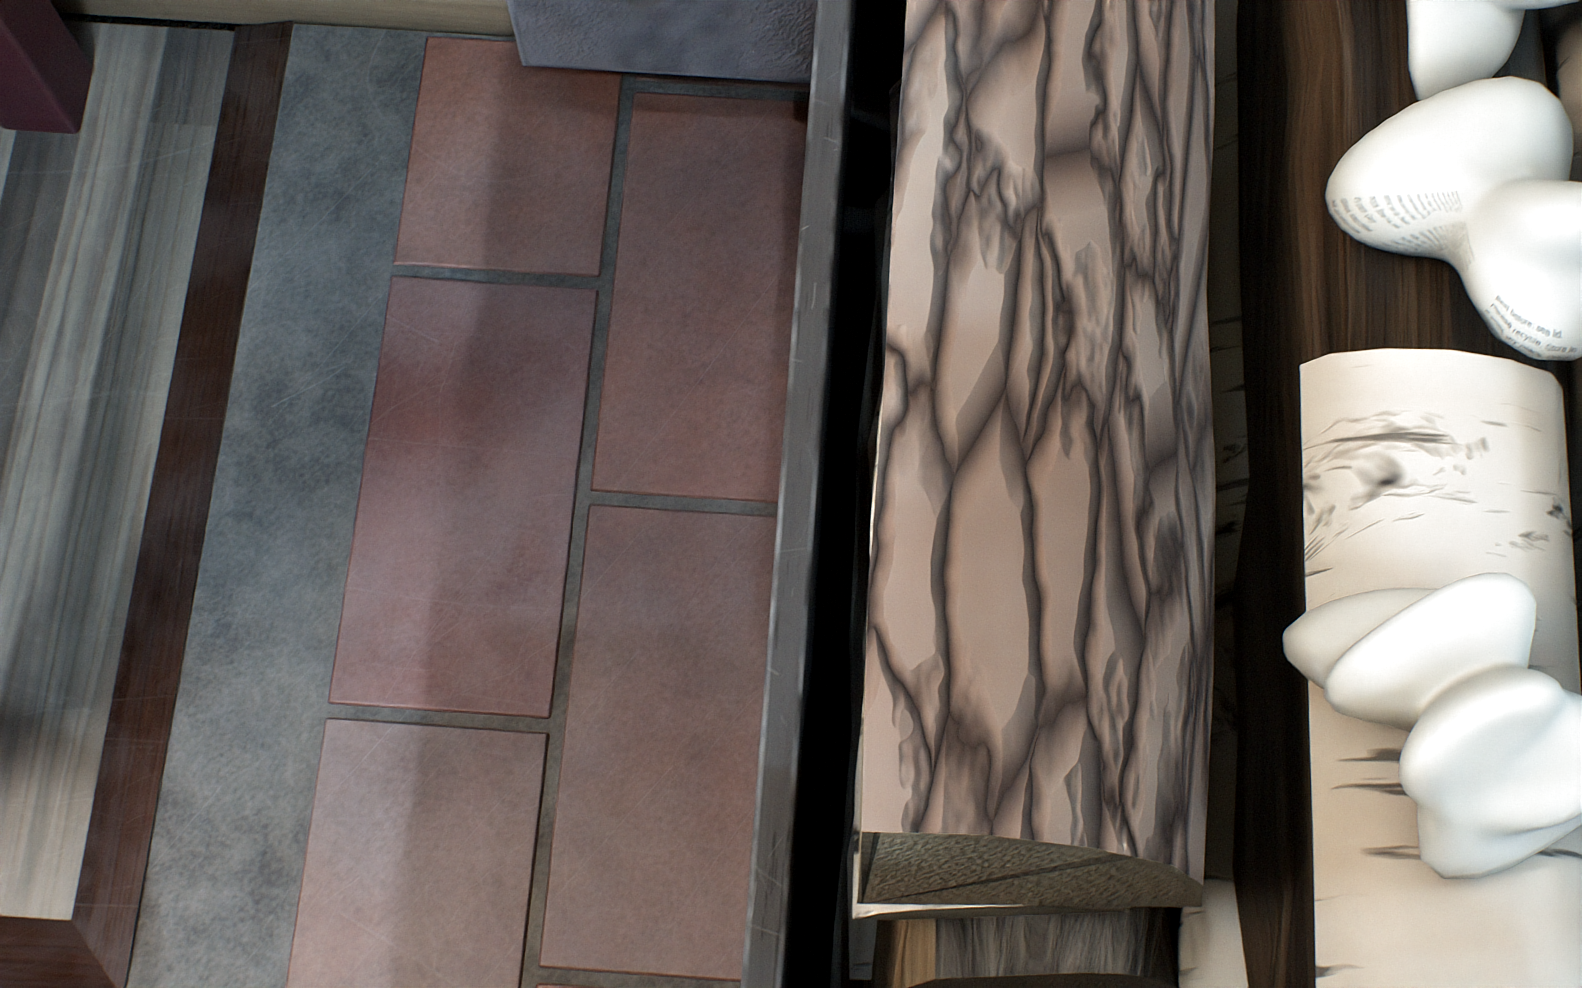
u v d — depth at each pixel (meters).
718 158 0.944
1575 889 0.490
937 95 0.477
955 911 0.514
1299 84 0.590
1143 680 0.455
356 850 0.839
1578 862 0.494
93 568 0.891
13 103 0.933
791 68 0.899
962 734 0.428
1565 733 0.455
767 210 0.935
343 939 0.827
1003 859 0.446
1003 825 0.425
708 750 0.853
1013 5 0.488
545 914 0.831
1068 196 0.478
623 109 0.954
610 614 0.872
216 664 0.867
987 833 0.423
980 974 0.546
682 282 0.923
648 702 0.859
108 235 0.944
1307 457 0.534
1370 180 0.534
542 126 0.949
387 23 0.966
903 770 0.425
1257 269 0.601
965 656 0.433
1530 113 0.534
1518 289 0.517
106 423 0.913
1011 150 0.474
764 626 0.870
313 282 0.925
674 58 0.898
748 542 0.883
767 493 0.890
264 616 0.874
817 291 0.594
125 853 0.842
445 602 0.874
